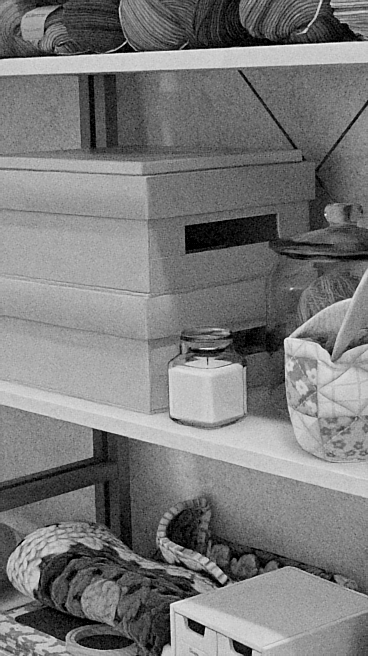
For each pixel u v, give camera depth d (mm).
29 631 1519
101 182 1287
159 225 1268
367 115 1452
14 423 2008
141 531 1830
